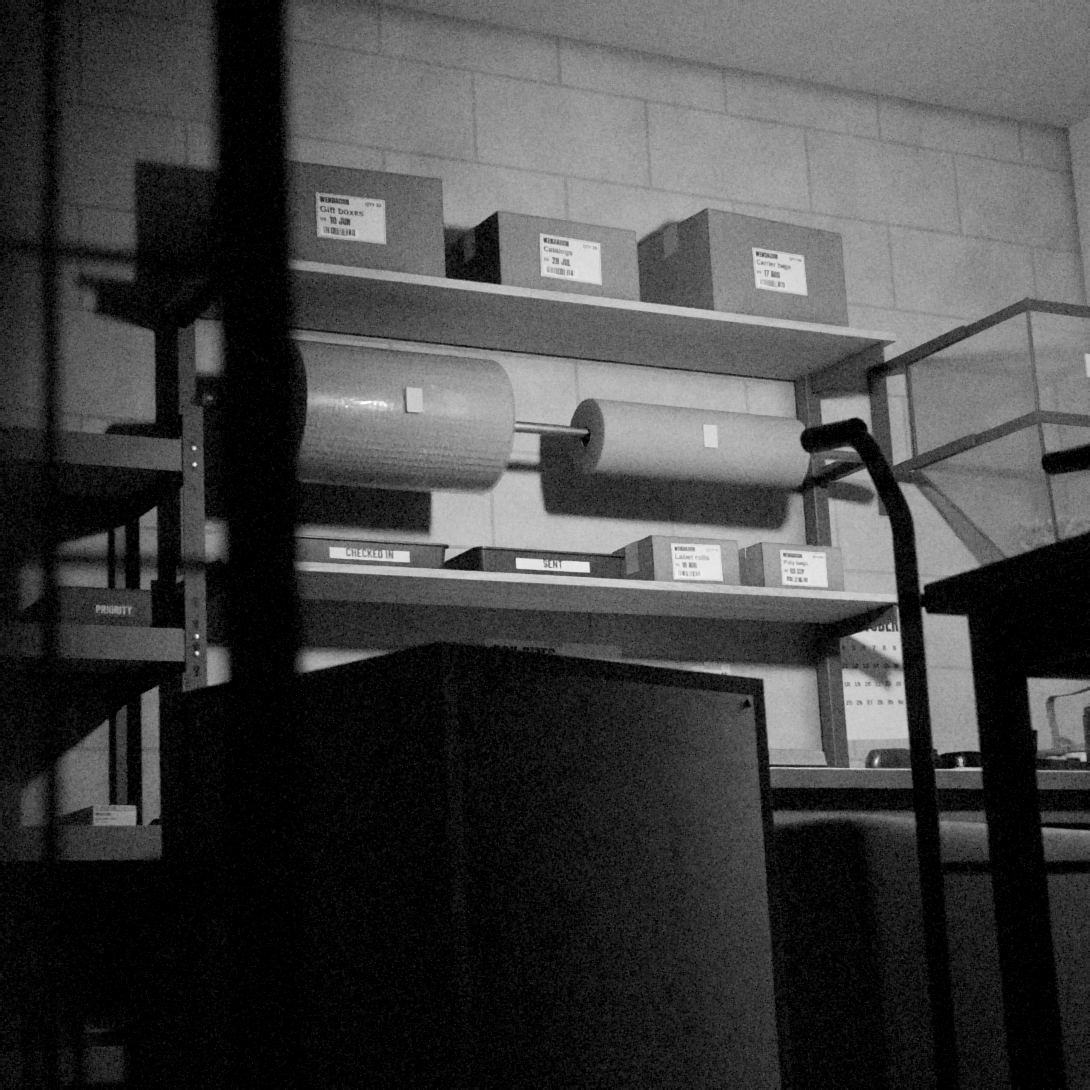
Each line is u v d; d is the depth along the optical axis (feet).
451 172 14.917
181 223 13.914
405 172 14.751
